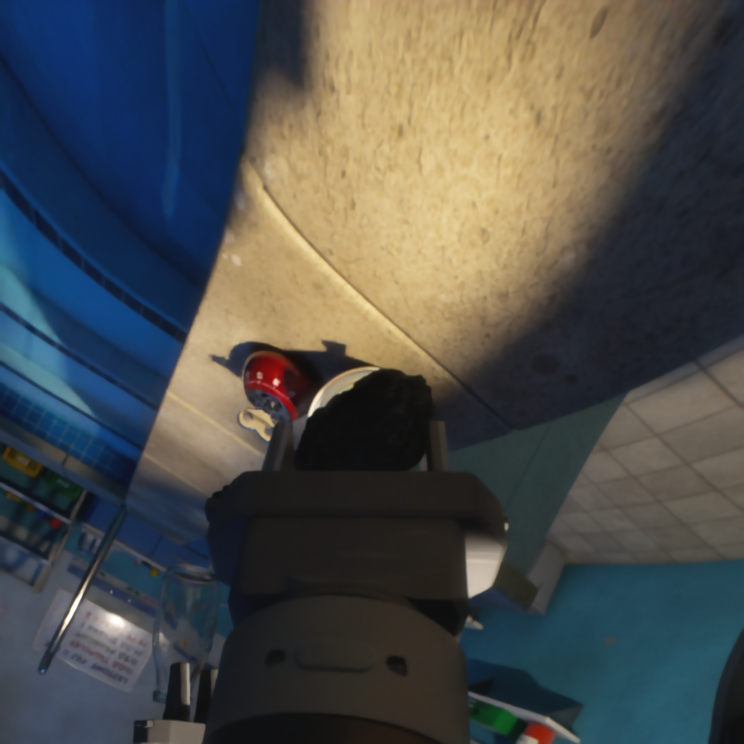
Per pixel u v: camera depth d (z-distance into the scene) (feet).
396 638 0.506
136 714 17.572
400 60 0.967
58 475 14.302
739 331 1.057
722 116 0.897
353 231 1.168
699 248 0.980
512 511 2.880
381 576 0.609
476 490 0.656
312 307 1.445
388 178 1.060
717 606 6.138
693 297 1.026
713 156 0.918
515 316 1.153
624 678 6.748
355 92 1.014
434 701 0.494
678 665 6.197
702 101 0.892
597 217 0.979
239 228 1.324
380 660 0.490
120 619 16.676
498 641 9.117
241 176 1.225
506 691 8.467
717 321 1.048
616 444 5.362
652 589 6.921
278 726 0.470
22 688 16.419
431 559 0.615
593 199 0.966
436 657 0.520
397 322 1.338
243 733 0.488
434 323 1.279
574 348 1.159
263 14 1.048
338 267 1.268
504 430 1.545
